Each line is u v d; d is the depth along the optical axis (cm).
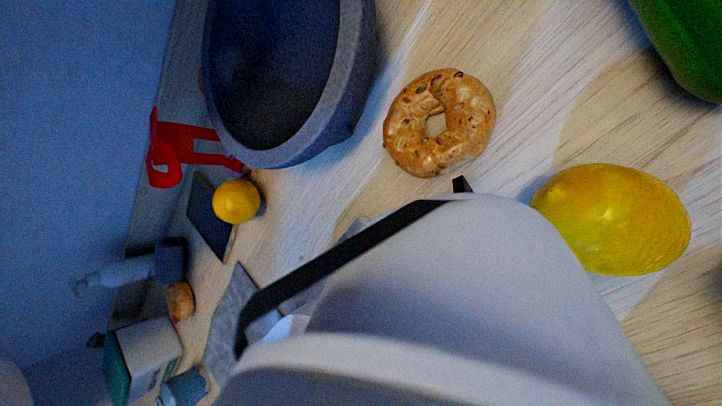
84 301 59.7
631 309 15.5
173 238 50.4
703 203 13.5
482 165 19.3
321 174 28.8
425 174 19.9
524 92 17.4
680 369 14.6
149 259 53.3
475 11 18.5
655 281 14.8
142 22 29.9
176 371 63.1
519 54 17.3
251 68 26.1
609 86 15.0
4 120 28.8
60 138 33.3
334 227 28.5
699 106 13.2
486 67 18.5
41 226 40.3
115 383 52.3
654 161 14.3
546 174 17.1
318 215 29.7
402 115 20.0
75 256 48.6
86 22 27.1
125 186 44.2
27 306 50.4
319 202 29.4
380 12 22.7
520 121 17.7
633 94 14.5
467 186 8.8
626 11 14.3
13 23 24.3
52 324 58.8
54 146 33.6
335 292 5.9
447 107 18.5
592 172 12.0
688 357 14.4
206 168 43.8
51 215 40.0
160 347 55.6
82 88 30.9
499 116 18.3
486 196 6.2
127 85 33.5
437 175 19.9
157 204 49.4
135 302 70.5
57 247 44.8
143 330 56.3
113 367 51.8
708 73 11.2
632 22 14.2
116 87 33.0
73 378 67.5
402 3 21.5
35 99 29.1
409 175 22.8
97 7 26.8
